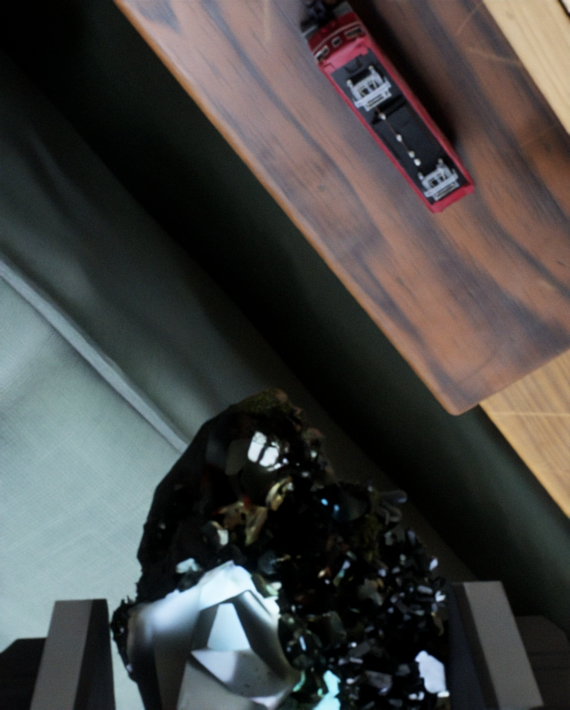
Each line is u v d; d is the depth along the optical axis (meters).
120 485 0.699
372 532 0.236
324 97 0.605
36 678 0.219
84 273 0.684
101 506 0.701
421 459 1.325
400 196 0.647
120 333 0.702
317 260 1.275
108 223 0.849
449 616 0.235
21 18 0.952
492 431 1.695
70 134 0.962
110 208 0.896
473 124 0.632
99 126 1.018
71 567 0.717
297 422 0.242
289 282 1.163
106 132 1.023
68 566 0.716
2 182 0.650
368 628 0.230
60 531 0.703
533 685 0.204
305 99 0.603
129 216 0.940
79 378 0.680
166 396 0.714
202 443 0.236
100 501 0.699
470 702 0.215
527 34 0.596
